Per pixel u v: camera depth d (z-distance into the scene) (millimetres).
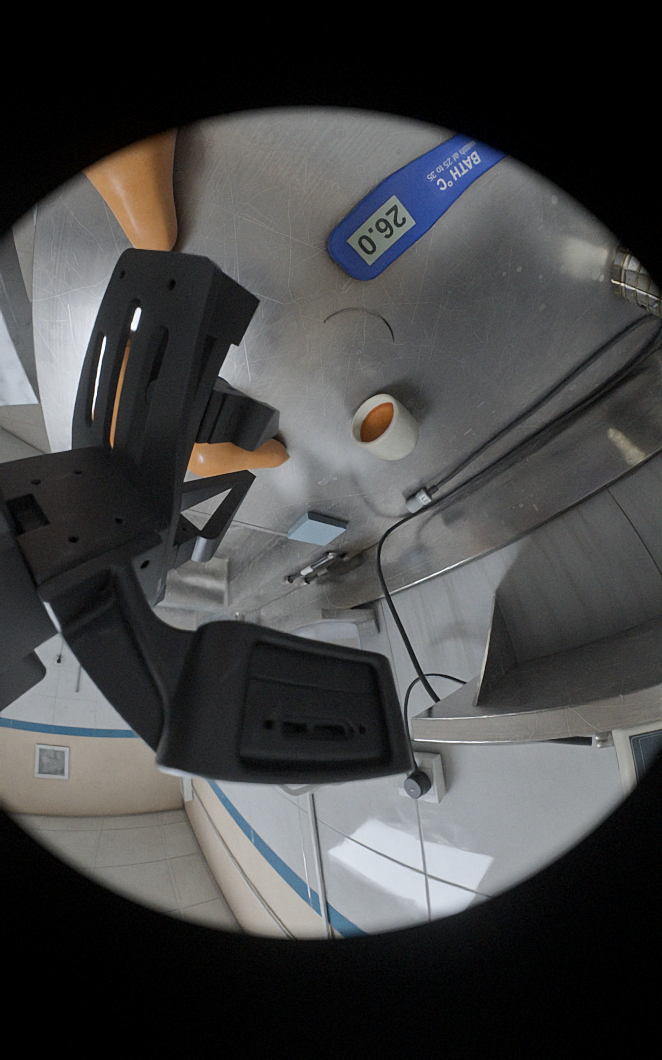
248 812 672
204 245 105
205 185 72
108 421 58
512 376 204
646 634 111
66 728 1448
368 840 299
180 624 1385
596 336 143
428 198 77
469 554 356
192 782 1449
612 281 90
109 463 62
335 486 352
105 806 1212
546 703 103
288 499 367
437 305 150
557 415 246
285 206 90
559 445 258
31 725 1244
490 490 346
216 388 68
